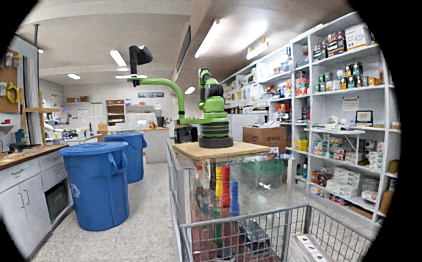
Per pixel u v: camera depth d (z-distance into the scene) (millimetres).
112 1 2362
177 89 783
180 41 3937
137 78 727
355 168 1824
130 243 1570
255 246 791
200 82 1115
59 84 7479
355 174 1737
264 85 3392
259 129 2509
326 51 1891
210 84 863
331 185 1940
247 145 896
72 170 1646
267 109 3221
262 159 2564
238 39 2619
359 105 1737
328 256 442
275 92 3135
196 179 1553
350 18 1508
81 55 4425
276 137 2547
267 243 800
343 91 1700
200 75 1064
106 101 8021
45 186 1604
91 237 1638
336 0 1452
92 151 1602
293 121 2505
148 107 8706
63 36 3251
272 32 2360
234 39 2618
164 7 2508
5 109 1700
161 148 4509
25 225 1229
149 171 3840
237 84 4296
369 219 1447
